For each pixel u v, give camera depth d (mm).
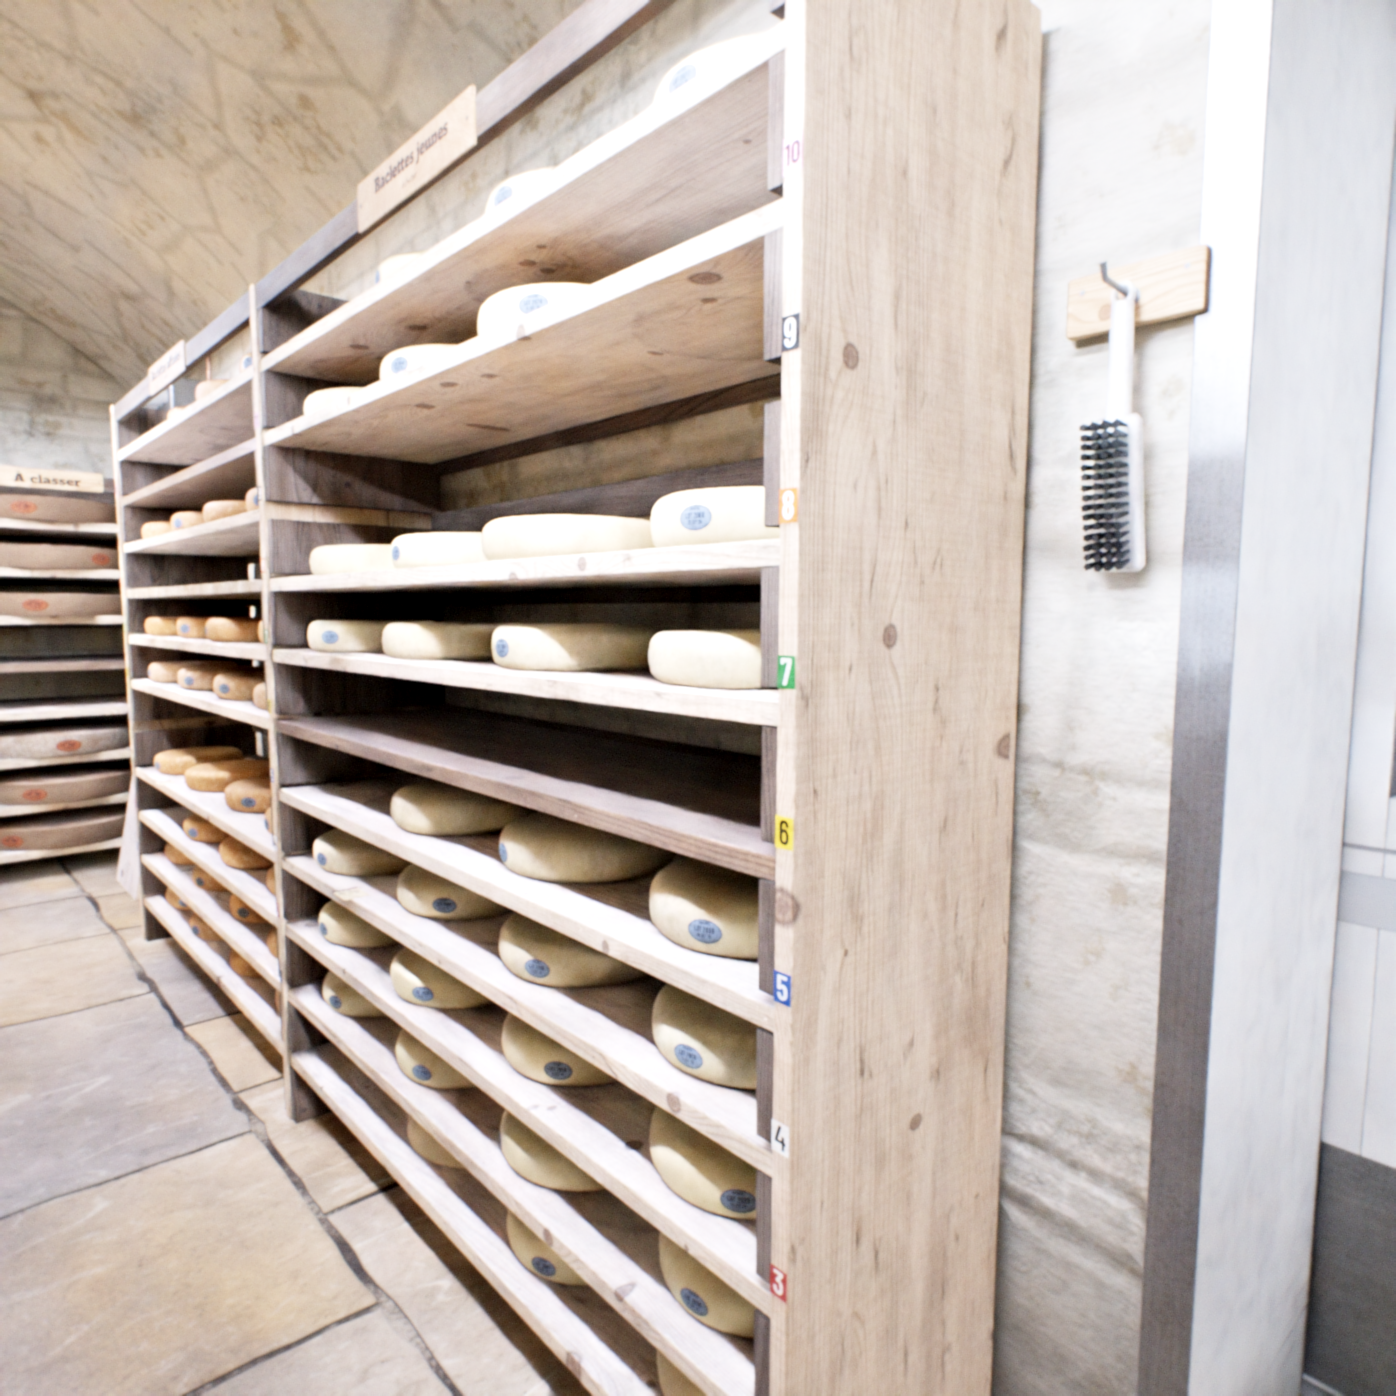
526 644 1381
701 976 1068
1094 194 1118
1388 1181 1391
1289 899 1236
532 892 1383
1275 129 990
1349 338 1224
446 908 1729
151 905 3387
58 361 4664
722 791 1318
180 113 2618
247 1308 1652
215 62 2366
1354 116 1167
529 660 1383
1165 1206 1119
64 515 4151
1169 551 1079
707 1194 1136
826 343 908
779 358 917
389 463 2275
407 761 1632
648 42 1709
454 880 1524
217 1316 1633
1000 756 1188
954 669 1102
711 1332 1173
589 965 1416
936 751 1090
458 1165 1776
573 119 1905
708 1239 1104
